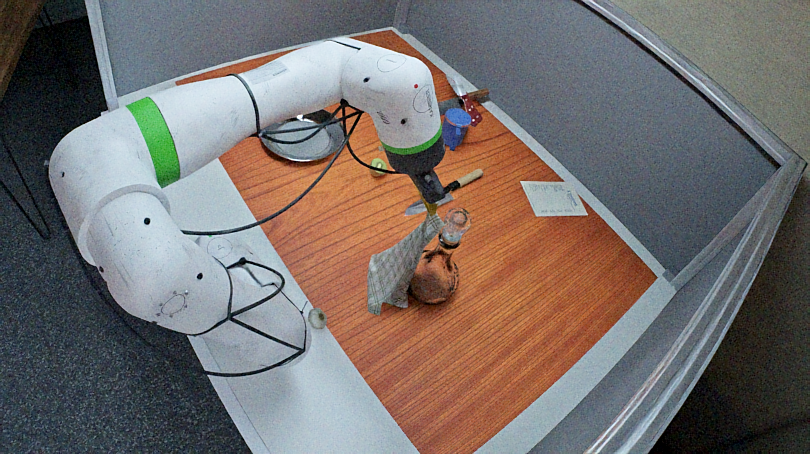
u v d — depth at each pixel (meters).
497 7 1.552
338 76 0.688
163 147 0.517
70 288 1.645
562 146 1.586
